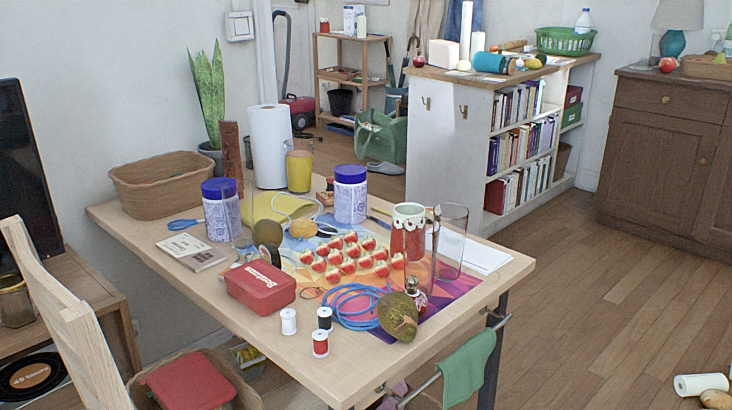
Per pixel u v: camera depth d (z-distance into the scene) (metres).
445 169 2.841
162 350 1.859
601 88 3.257
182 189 1.473
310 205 1.501
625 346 2.115
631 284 2.511
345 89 4.709
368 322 1.041
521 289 2.475
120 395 0.801
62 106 1.412
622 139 2.807
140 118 1.569
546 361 2.039
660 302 2.381
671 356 2.062
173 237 1.342
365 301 1.105
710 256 2.710
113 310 1.250
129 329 1.294
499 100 2.598
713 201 2.589
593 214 3.183
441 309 1.084
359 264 1.214
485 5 3.624
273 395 1.264
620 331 2.199
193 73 1.587
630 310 2.329
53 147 1.425
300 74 5.203
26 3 1.291
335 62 4.803
